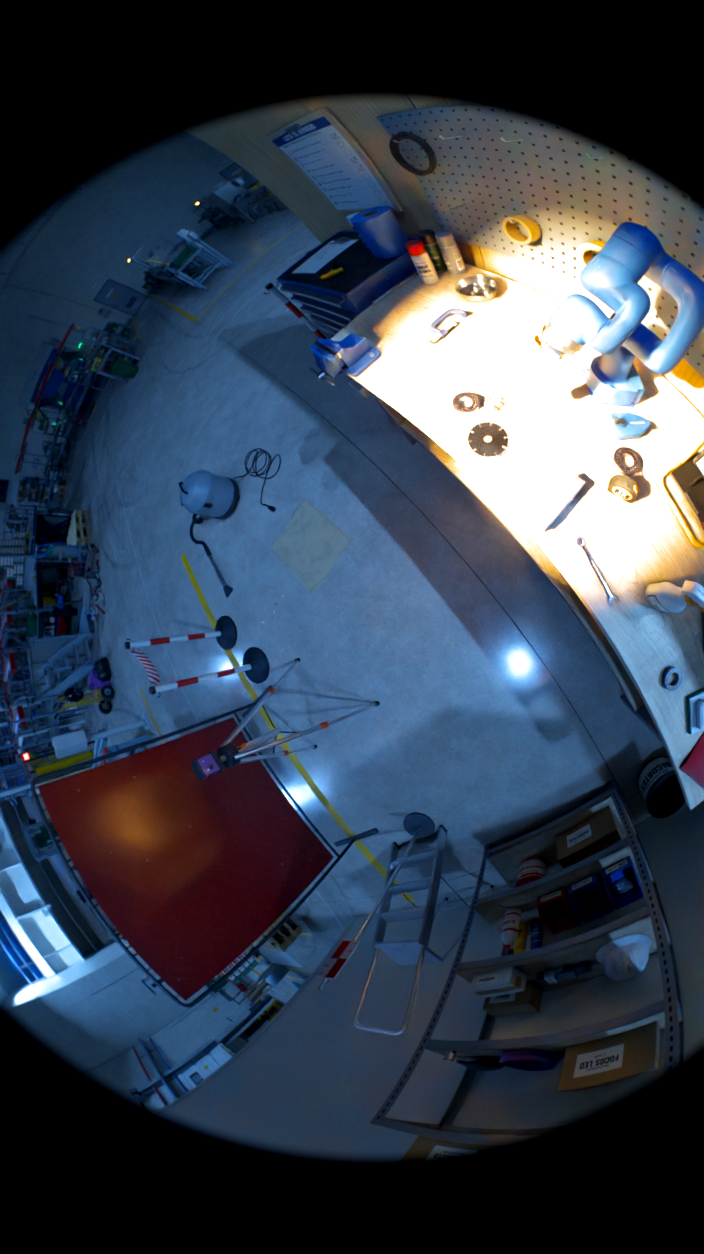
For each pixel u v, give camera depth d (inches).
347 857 81.83
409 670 68.69
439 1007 21.68
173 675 111.10
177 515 103.26
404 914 48.56
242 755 47.56
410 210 14.90
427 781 68.86
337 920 88.92
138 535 120.52
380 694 72.12
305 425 75.18
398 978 44.33
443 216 13.77
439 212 13.20
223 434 90.06
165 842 42.98
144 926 26.53
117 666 143.65
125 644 60.60
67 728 285.28
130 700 138.47
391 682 70.72
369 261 25.00
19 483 243.10
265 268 80.97
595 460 22.10
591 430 21.69
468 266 22.27
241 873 49.93
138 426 126.42
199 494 73.48
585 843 43.01
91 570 162.46
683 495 18.24
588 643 52.37
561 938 33.16
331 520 73.84
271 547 81.40
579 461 22.84
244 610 88.66
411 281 26.14
